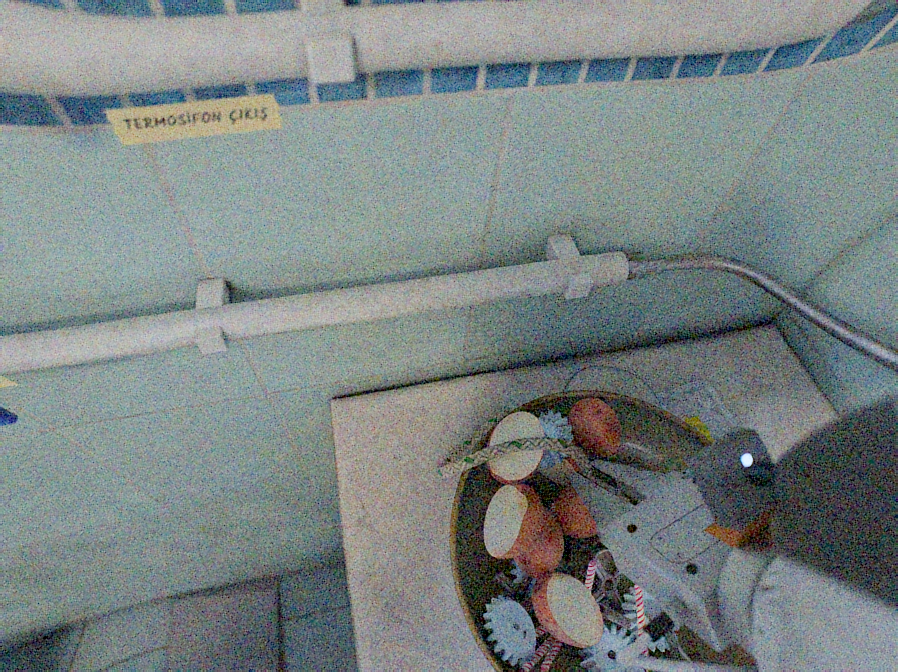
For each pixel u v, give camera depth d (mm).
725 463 234
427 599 416
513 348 528
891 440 111
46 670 1105
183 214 302
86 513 649
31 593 868
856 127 365
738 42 233
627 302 500
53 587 878
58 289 327
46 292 327
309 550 1066
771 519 273
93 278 326
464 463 385
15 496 561
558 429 408
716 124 332
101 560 827
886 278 482
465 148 307
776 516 133
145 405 466
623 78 289
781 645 135
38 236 291
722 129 337
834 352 538
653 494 330
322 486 752
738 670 254
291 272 363
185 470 603
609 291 476
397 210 336
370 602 413
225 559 988
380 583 421
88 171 265
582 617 361
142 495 639
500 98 284
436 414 510
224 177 287
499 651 348
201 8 215
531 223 375
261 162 285
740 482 234
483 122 294
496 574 386
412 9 201
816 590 116
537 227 380
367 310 344
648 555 285
